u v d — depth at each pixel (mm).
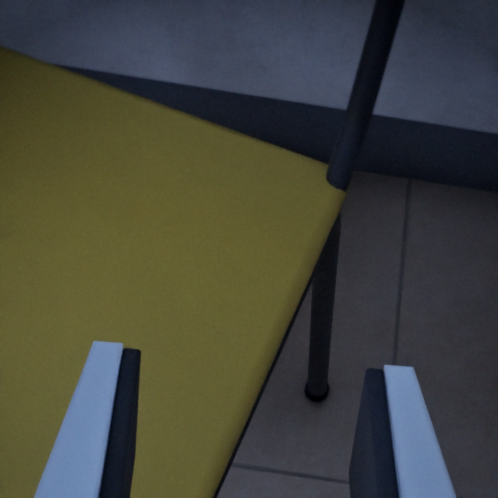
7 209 996
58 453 133
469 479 1447
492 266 1577
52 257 981
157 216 1006
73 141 1030
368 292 1545
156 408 932
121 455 135
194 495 905
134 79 1531
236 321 970
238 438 939
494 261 1580
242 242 1002
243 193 1022
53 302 963
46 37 1492
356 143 1016
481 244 1590
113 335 956
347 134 1012
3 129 1029
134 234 996
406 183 1621
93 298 968
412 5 1389
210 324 967
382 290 1548
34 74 1056
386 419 144
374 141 1574
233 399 941
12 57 1062
